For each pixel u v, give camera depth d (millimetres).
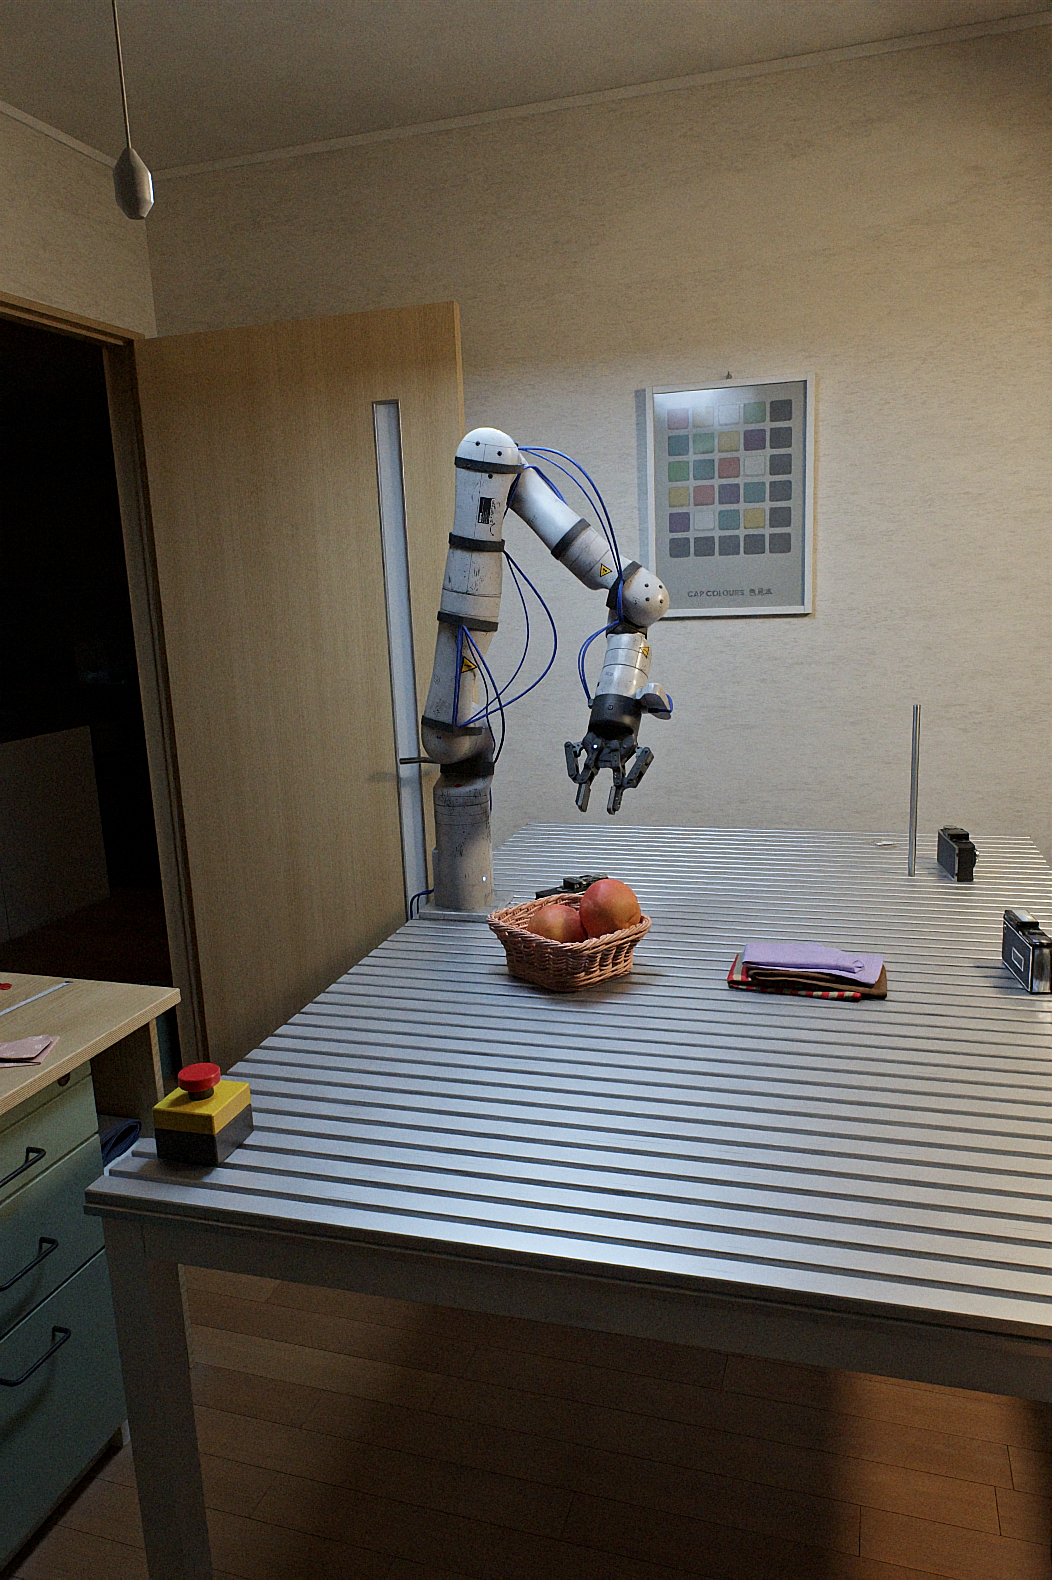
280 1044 1296
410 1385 1915
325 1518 1650
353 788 2676
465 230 2431
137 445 2696
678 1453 1745
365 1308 2122
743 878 1903
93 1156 1684
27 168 2294
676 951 1556
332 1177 1005
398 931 1693
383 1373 1946
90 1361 1689
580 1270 870
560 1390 1889
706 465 2366
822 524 2328
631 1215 927
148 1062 1857
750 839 2170
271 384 2525
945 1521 1603
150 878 5322
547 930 1447
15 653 6851
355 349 2446
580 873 1976
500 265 2423
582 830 2302
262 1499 1689
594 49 2098
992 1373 798
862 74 2136
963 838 1868
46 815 4631
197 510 2650
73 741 4777
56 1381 1618
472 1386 1907
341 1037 1309
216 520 2640
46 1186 1589
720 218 2266
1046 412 2158
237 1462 1762
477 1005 1389
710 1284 840
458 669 1635
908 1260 851
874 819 2421
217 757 2778
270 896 2815
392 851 2678
